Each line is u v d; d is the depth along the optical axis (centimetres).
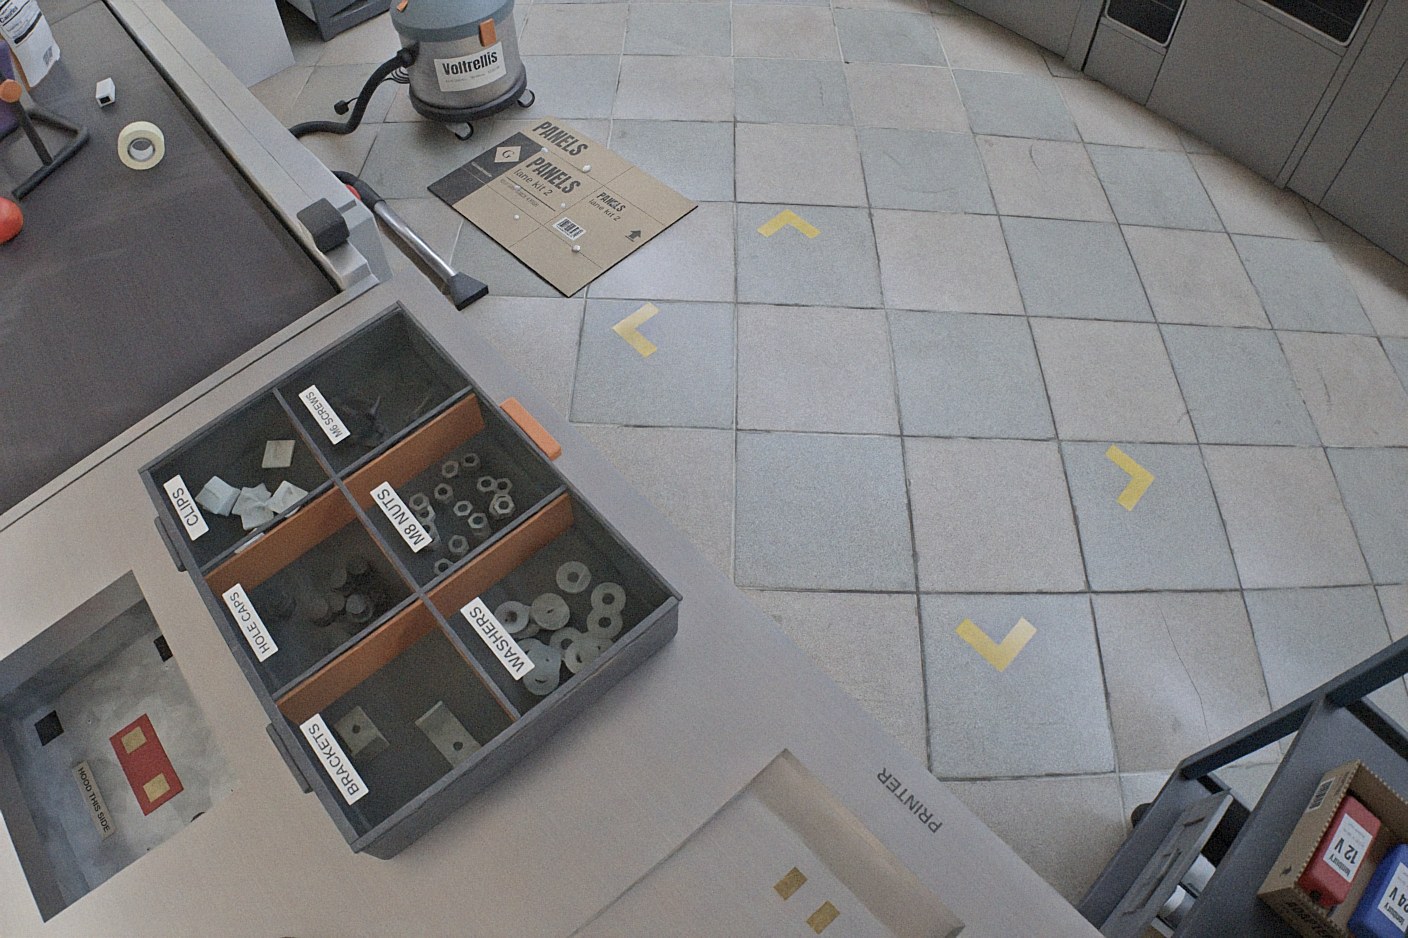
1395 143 169.6
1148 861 98.8
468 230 209.4
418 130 236.8
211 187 90.9
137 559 63.0
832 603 145.6
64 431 71.2
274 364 74.4
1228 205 200.9
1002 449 161.7
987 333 179.6
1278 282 183.3
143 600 65.4
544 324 189.1
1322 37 172.5
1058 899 44.1
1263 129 199.6
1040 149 217.1
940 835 47.5
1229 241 192.7
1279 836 69.4
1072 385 169.6
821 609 145.1
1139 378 169.3
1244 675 128.2
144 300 80.7
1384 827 67.2
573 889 47.4
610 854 48.6
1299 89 185.0
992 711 130.9
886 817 48.6
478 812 50.7
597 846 49.0
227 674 57.0
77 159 97.7
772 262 196.2
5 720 60.1
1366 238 190.7
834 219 203.8
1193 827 95.0
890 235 199.5
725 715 53.6
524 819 50.3
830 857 49.5
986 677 134.6
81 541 64.2
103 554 63.4
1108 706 128.9
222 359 76.0
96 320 79.6
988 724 129.6
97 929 45.7
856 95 234.8
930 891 45.5
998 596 143.3
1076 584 142.9
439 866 48.6
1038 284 187.4
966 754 127.1
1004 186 208.4
